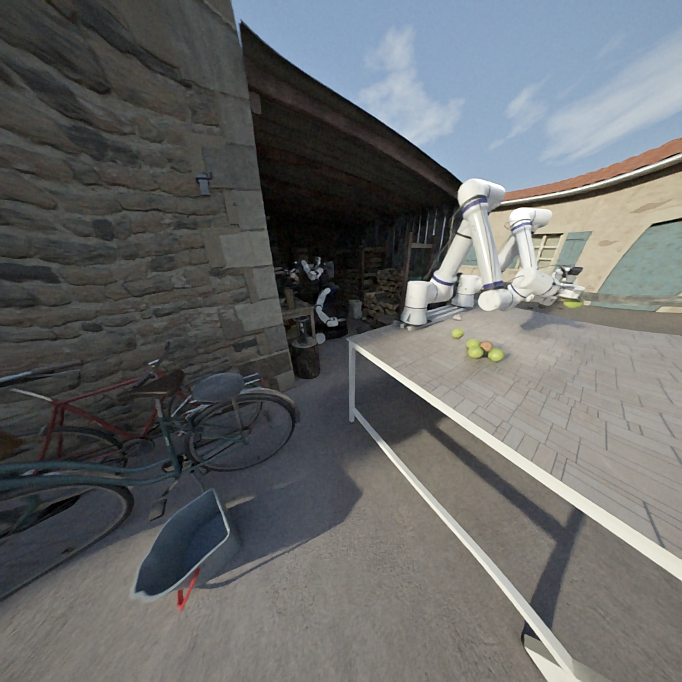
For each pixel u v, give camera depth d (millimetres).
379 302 3472
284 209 3528
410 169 1636
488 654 494
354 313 3857
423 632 518
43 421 901
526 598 566
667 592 605
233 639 522
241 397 893
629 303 1295
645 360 668
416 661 484
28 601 643
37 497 597
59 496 864
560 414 469
